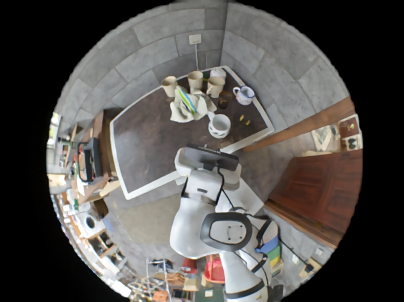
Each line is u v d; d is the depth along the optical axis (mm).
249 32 161
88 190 415
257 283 64
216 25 199
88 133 448
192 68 626
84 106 249
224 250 131
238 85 486
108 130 571
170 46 326
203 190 187
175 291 875
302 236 377
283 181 1178
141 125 472
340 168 257
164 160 459
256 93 531
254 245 242
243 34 203
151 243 1211
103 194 1031
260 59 295
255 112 474
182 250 130
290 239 574
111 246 1040
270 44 154
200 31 251
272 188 1284
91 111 356
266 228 267
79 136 382
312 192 569
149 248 1207
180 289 976
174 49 366
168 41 275
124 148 464
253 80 473
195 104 438
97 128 448
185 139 465
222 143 464
